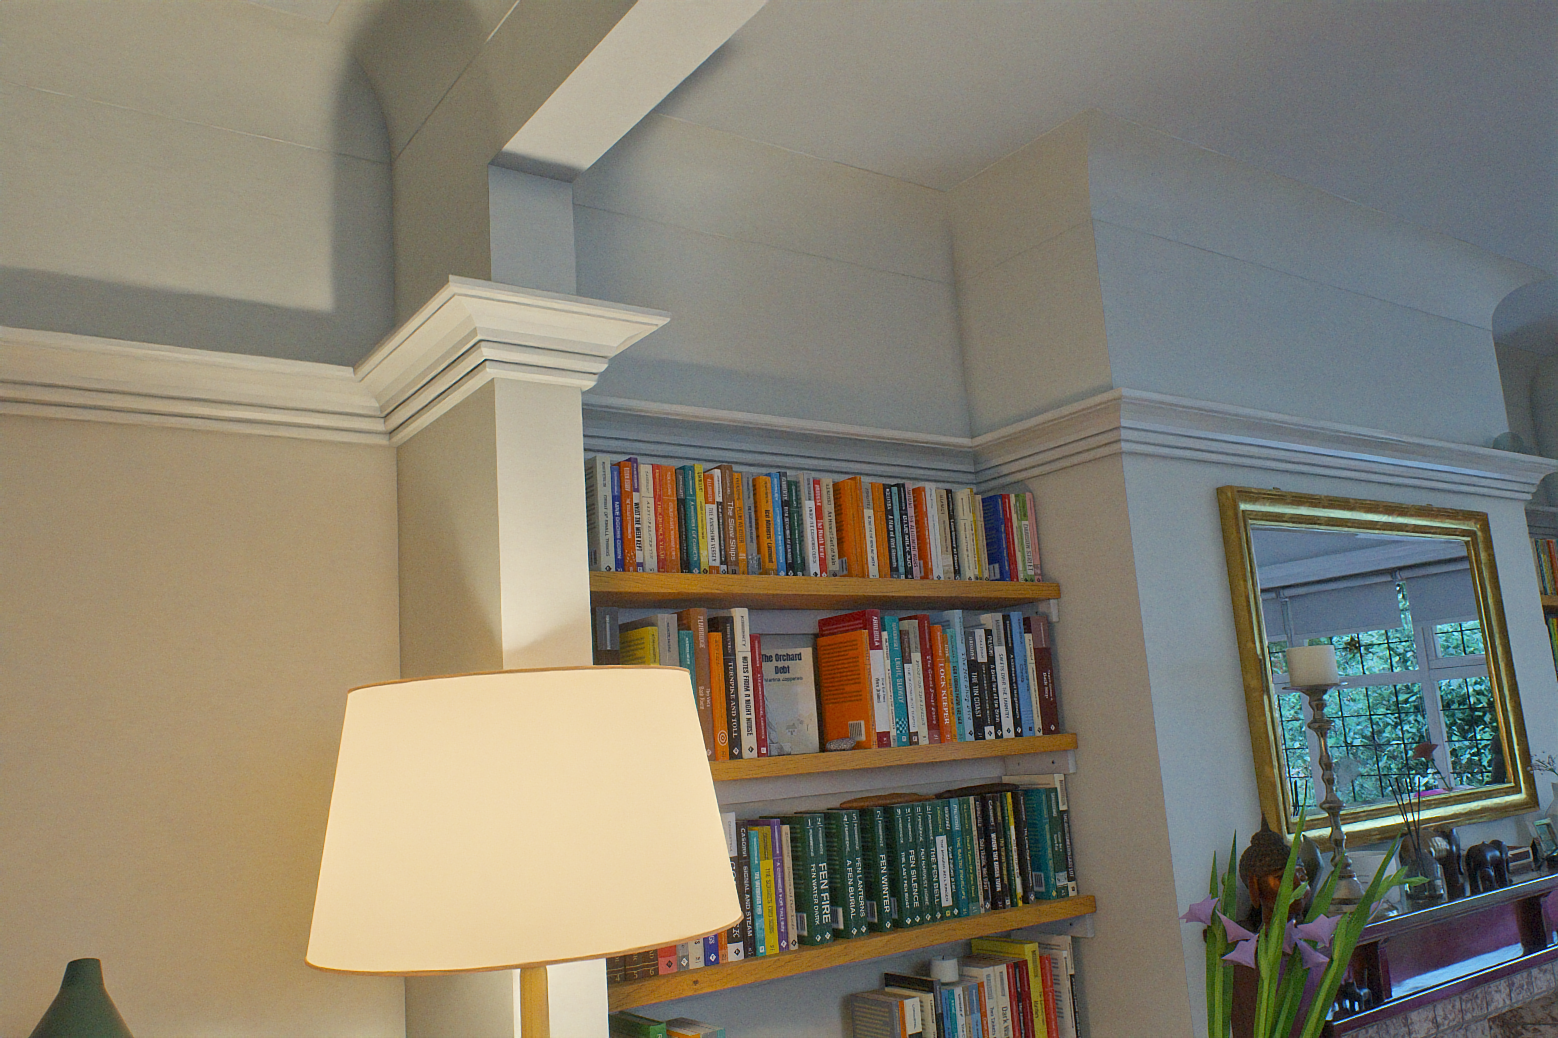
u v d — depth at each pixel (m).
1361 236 2.840
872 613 2.107
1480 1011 2.486
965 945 2.325
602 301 1.575
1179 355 2.435
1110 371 2.300
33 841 1.507
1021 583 2.312
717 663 1.906
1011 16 1.900
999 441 2.417
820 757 1.969
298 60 1.836
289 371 1.713
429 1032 1.640
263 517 1.735
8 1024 1.458
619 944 1.063
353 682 1.764
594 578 1.795
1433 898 2.291
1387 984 2.289
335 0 1.738
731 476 2.016
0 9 1.634
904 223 2.545
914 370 2.535
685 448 2.137
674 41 1.371
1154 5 1.899
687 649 1.878
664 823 1.134
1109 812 2.253
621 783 1.116
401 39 1.792
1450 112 2.317
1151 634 2.223
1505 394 4.109
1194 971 2.119
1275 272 2.701
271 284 1.804
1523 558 3.133
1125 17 1.925
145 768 1.592
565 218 1.671
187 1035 1.562
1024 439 2.393
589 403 1.975
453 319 1.535
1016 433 2.379
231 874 1.626
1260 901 2.174
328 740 1.729
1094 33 1.963
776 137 2.221
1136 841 2.202
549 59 1.471
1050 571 2.397
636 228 2.199
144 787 1.587
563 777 1.092
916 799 2.158
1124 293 2.369
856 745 2.085
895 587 2.129
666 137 2.173
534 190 1.652
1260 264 2.668
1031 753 2.388
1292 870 1.505
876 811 2.053
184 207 1.753
